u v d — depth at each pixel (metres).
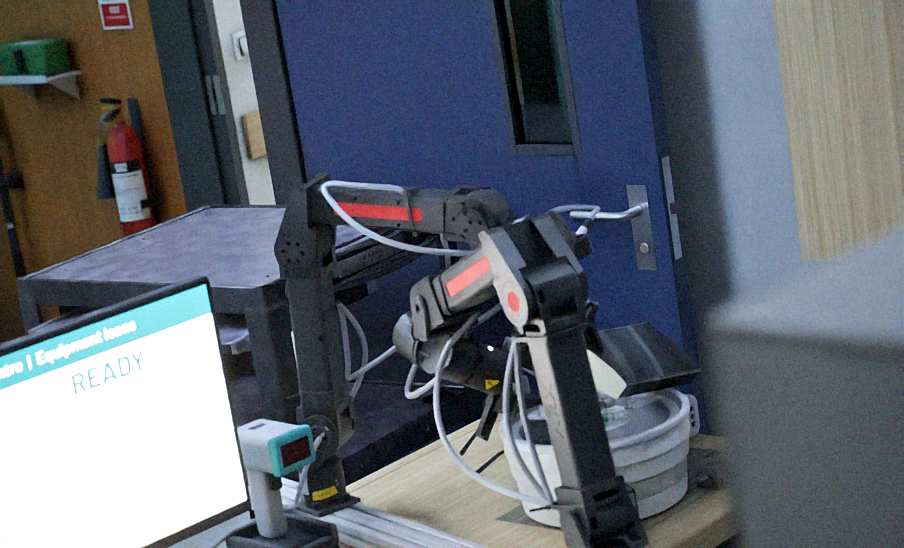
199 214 4.574
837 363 0.637
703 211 4.202
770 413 0.661
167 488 2.649
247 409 4.460
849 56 3.788
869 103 3.786
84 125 7.254
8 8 7.355
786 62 3.880
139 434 2.615
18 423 2.494
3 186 7.528
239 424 4.367
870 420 0.634
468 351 2.667
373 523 2.862
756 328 0.655
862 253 0.715
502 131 4.290
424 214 2.769
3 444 2.482
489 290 2.522
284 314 3.861
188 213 4.583
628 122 4.069
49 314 7.701
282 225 2.820
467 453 3.179
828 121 3.853
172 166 7.003
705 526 2.753
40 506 2.522
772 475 0.668
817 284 0.686
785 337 0.650
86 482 2.565
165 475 2.646
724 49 4.060
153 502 2.636
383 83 4.475
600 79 4.085
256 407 4.464
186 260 4.156
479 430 2.730
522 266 2.408
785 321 0.652
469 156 4.370
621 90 4.059
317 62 4.589
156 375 2.627
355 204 2.797
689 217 4.229
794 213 4.058
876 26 3.735
